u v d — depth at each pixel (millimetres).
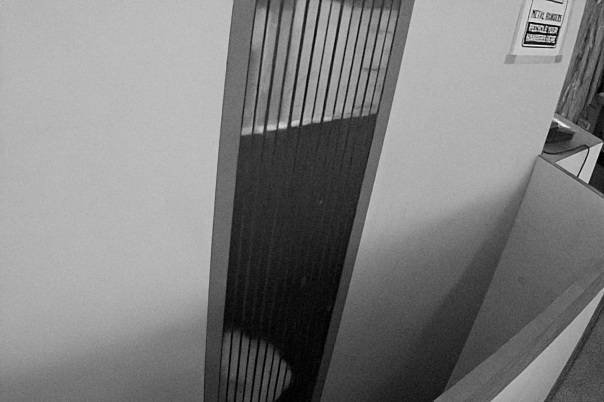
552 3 893
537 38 910
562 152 1323
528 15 852
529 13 851
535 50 925
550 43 956
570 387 1791
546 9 887
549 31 932
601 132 3790
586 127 3644
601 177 3670
